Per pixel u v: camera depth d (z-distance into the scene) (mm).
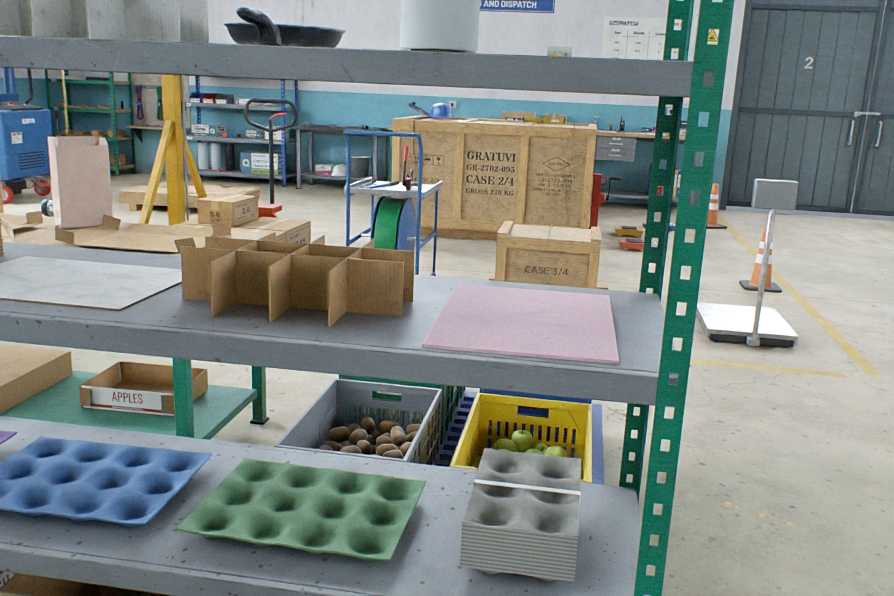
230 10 10563
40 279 1486
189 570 1359
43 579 1669
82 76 11115
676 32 1479
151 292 1431
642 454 1656
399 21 10246
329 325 1287
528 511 1382
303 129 10153
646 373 1143
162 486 1604
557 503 1463
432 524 1530
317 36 1328
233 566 1373
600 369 1152
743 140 10267
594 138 7054
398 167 7399
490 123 7218
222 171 10673
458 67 1075
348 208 4961
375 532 1448
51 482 1599
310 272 1370
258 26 1254
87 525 1477
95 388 2973
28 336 1284
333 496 1559
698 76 1027
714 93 1028
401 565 1397
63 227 3106
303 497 1557
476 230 7423
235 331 1248
